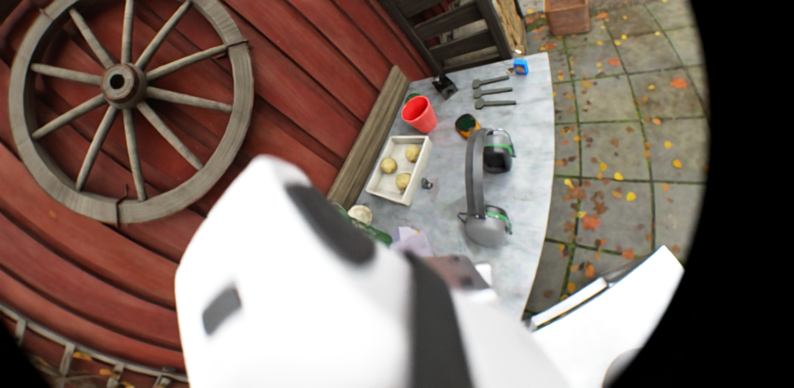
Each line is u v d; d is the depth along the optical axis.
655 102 0.411
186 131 0.496
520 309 0.218
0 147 0.189
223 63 0.538
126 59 0.357
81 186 0.292
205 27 0.509
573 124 0.795
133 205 0.351
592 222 0.517
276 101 0.621
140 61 0.376
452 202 0.465
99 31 0.349
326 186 0.702
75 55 0.316
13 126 0.192
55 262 0.245
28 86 0.221
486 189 0.414
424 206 0.521
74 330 0.225
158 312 0.379
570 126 0.807
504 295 0.254
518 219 0.319
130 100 0.348
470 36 0.785
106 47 0.363
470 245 0.367
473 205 0.285
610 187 0.511
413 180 0.568
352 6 0.799
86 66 0.335
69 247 0.278
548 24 1.110
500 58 0.774
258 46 0.594
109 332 0.284
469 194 0.291
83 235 0.307
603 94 0.687
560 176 0.749
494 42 0.718
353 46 0.790
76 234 0.296
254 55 0.587
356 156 0.740
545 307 0.489
